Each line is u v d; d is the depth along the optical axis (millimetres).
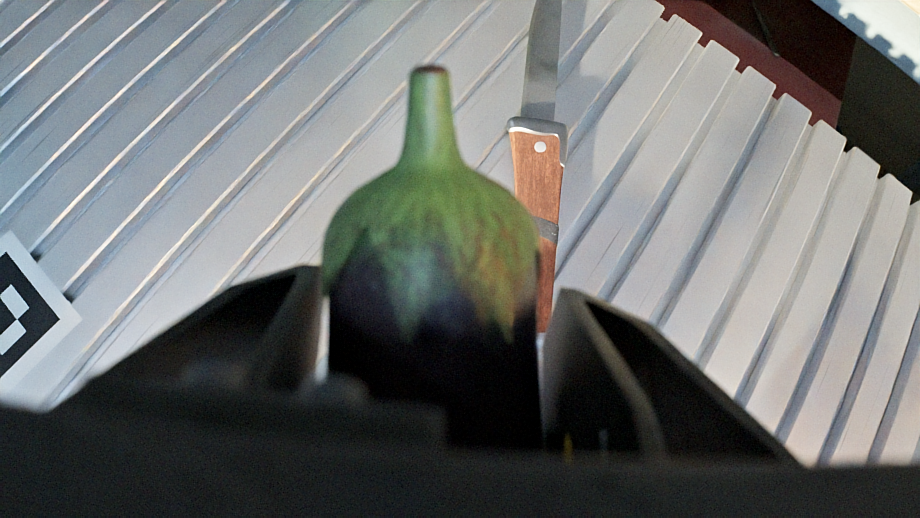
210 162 368
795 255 404
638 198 400
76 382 324
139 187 356
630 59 455
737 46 826
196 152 371
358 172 379
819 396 371
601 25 463
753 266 397
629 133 417
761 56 827
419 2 432
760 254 401
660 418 91
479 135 399
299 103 390
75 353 318
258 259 364
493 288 84
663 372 88
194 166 378
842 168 447
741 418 78
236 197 375
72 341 320
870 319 396
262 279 90
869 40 602
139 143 370
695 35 458
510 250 86
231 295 84
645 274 382
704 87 441
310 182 373
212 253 349
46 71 373
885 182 441
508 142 415
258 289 88
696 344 371
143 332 328
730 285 402
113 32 390
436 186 87
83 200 353
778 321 393
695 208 404
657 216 412
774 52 829
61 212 343
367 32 416
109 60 393
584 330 86
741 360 372
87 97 371
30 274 328
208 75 391
